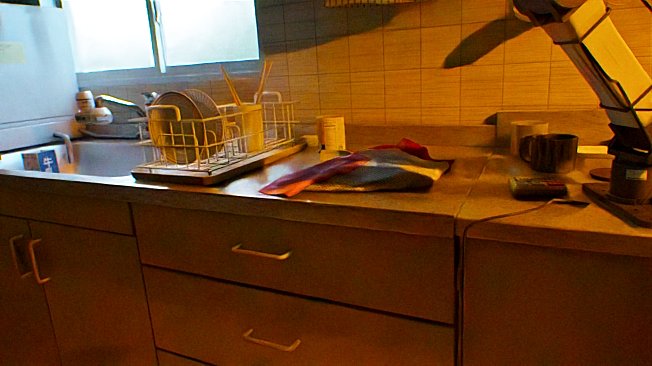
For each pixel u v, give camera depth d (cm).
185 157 101.9
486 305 70.4
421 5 118.0
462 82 118.2
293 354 91.3
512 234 63.7
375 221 73.0
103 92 180.7
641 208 62.8
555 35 60.6
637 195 63.8
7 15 158.1
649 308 60.2
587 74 61.7
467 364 74.4
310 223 81.4
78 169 177.5
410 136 126.8
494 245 67.5
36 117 169.1
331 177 87.6
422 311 75.6
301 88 140.0
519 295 67.7
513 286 67.8
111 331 118.7
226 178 98.1
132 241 105.5
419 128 125.1
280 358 93.3
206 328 101.3
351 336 83.6
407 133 127.0
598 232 58.7
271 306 90.8
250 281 91.7
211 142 106.7
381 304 78.9
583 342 65.2
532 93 111.5
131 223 104.3
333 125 118.1
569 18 56.3
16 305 138.4
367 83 130.0
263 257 83.8
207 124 106.2
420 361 78.2
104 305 117.1
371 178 83.9
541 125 101.8
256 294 91.8
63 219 115.8
